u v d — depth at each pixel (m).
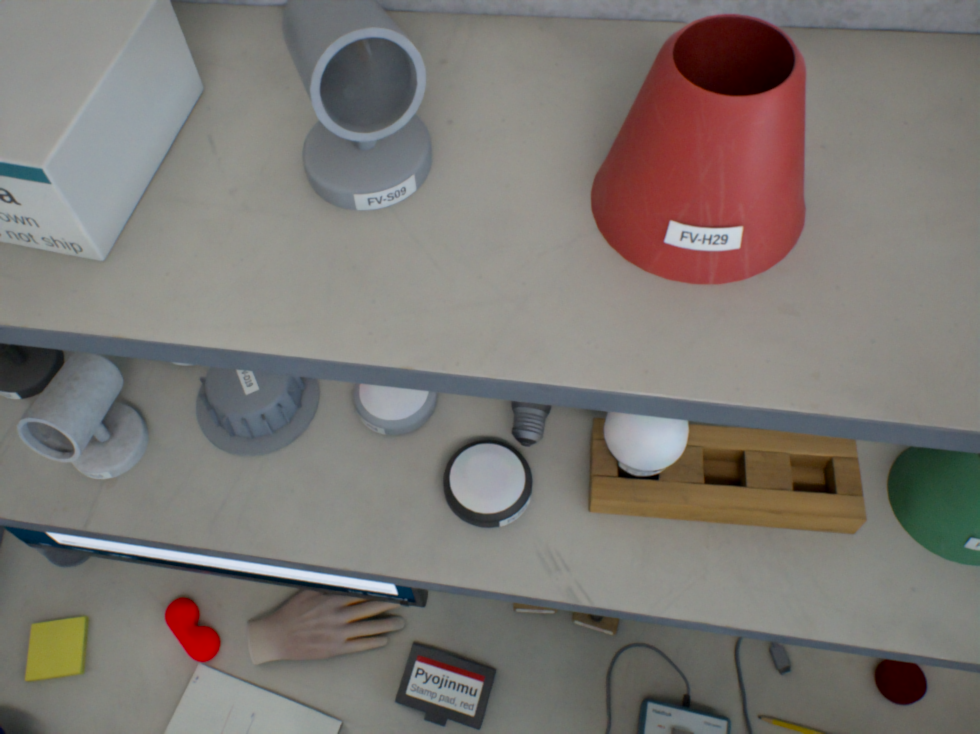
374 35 0.371
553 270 0.427
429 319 0.418
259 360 0.421
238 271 0.444
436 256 0.438
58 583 1.260
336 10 0.386
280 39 0.536
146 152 0.472
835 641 0.638
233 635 1.199
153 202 0.474
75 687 1.181
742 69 0.412
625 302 0.414
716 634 1.145
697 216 0.392
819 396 0.380
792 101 0.359
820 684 1.102
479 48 0.516
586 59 0.503
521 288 0.423
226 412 0.736
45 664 1.190
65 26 0.448
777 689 1.103
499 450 0.717
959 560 0.658
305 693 1.151
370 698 1.140
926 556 0.664
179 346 0.424
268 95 0.511
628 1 0.509
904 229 0.422
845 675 1.105
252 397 0.740
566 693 1.123
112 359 0.824
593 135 0.472
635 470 0.655
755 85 0.417
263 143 0.490
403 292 0.428
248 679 1.166
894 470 0.696
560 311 0.414
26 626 1.231
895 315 0.397
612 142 0.468
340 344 0.415
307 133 0.492
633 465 0.636
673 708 1.075
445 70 0.509
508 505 0.693
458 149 0.475
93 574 1.262
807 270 0.414
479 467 0.708
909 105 0.463
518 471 0.706
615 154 0.419
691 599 0.662
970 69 0.473
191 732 1.131
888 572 0.660
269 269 0.443
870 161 0.446
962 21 0.483
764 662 1.121
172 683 1.172
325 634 1.151
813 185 0.441
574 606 0.670
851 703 1.088
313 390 0.780
